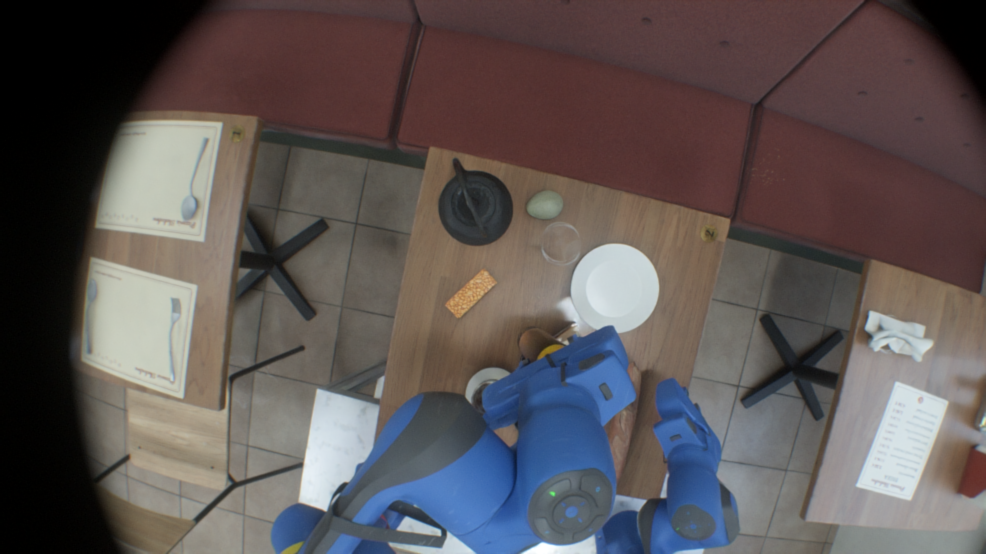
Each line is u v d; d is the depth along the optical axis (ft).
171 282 2.932
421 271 3.050
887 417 3.397
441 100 3.837
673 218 3.119
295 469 5.608
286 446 5.569
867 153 4.128
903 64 2.850
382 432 1.196
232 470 5.555
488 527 1.182
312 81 3.737
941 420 3.442
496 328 3.125
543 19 3.440
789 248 5.361
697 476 2.212
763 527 6.118
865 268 3.299
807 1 2.596
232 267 2.965
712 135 4.019
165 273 2.924
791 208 4.140
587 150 3.966
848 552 5.885
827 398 5.966
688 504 2.105
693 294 3.187
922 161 4.084
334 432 3.539
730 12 2.918
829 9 2.599
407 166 5.285
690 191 4.063
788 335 5.828
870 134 3.937
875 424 3.399
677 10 3.032
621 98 3.933
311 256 5.335
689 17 3.077
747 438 5.948
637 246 3.124
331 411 3.519
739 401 5.882
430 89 3.820
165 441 3.995
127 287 2.907
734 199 4.108
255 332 5.387
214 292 2.967
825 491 3.433
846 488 3.444
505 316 3.119
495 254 3.069
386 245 5.382
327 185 5.255
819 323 5.842
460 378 3.147
